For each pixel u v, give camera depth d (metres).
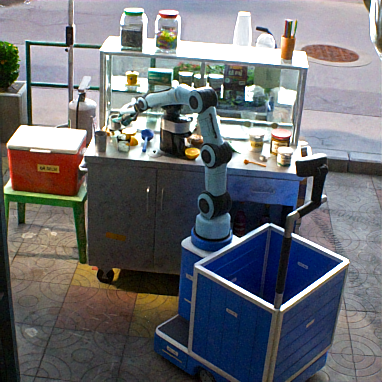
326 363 3.690
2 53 5.596
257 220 4.580
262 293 3.752
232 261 3.425
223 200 3.359
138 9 3.914
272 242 3.597
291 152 3.760
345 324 3.992
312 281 3.493
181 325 3.628
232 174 3.769
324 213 5.120
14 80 5.789
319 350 3.441
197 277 3.228
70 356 3.632
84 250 4.352
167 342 3.542
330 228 4.937
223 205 3.361
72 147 4.133
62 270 4.312
